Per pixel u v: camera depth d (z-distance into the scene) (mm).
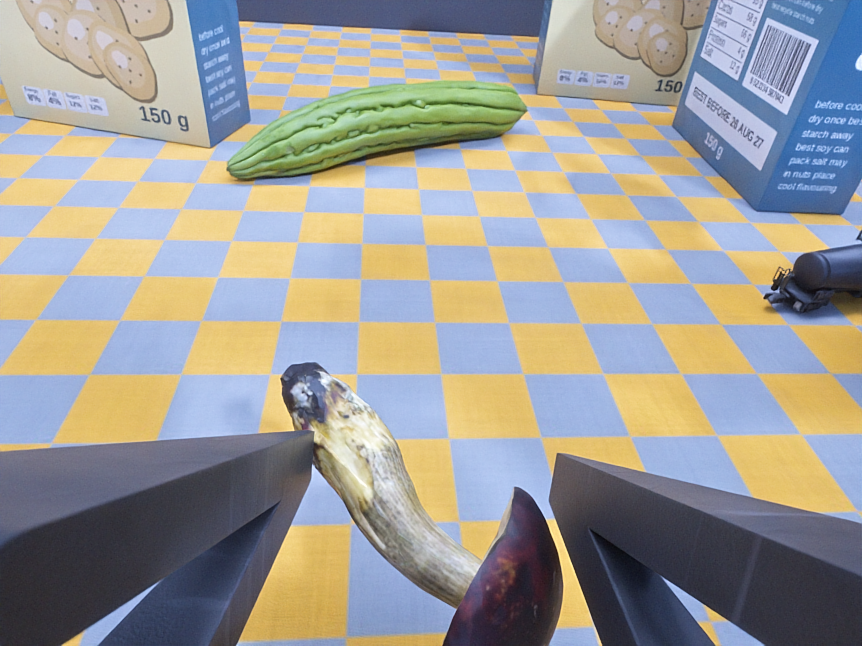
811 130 293
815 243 296
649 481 82
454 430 184
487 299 240
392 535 98
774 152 305
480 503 163
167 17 300
